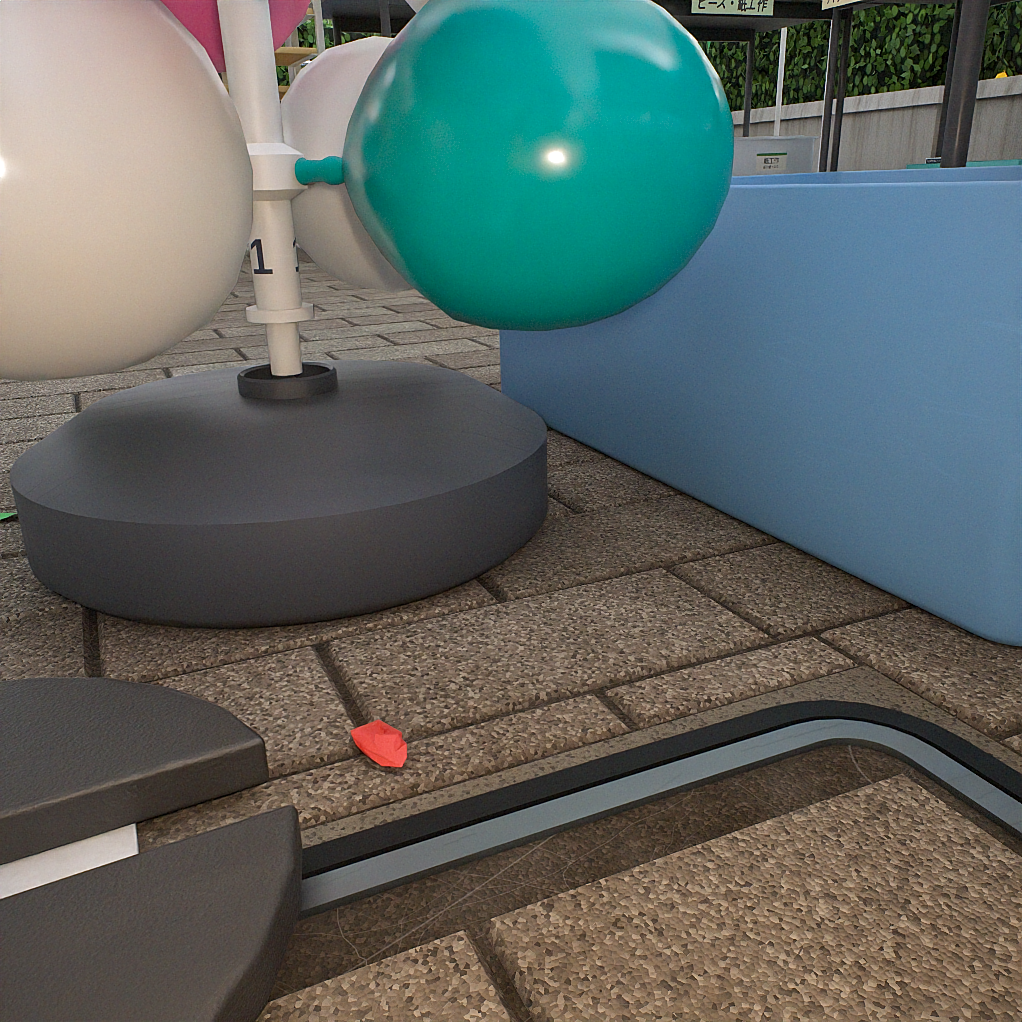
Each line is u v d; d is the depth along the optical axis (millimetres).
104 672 436
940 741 362
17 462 542
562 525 594
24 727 347
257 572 449
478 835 318
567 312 458
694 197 426
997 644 433
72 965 241
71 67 323
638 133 401
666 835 320
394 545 465
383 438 487
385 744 358
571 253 422
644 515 606
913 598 465
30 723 349
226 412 530
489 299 452
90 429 516
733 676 412
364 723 391
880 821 319
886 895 288
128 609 466
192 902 260
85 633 475
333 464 467
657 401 648
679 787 340
